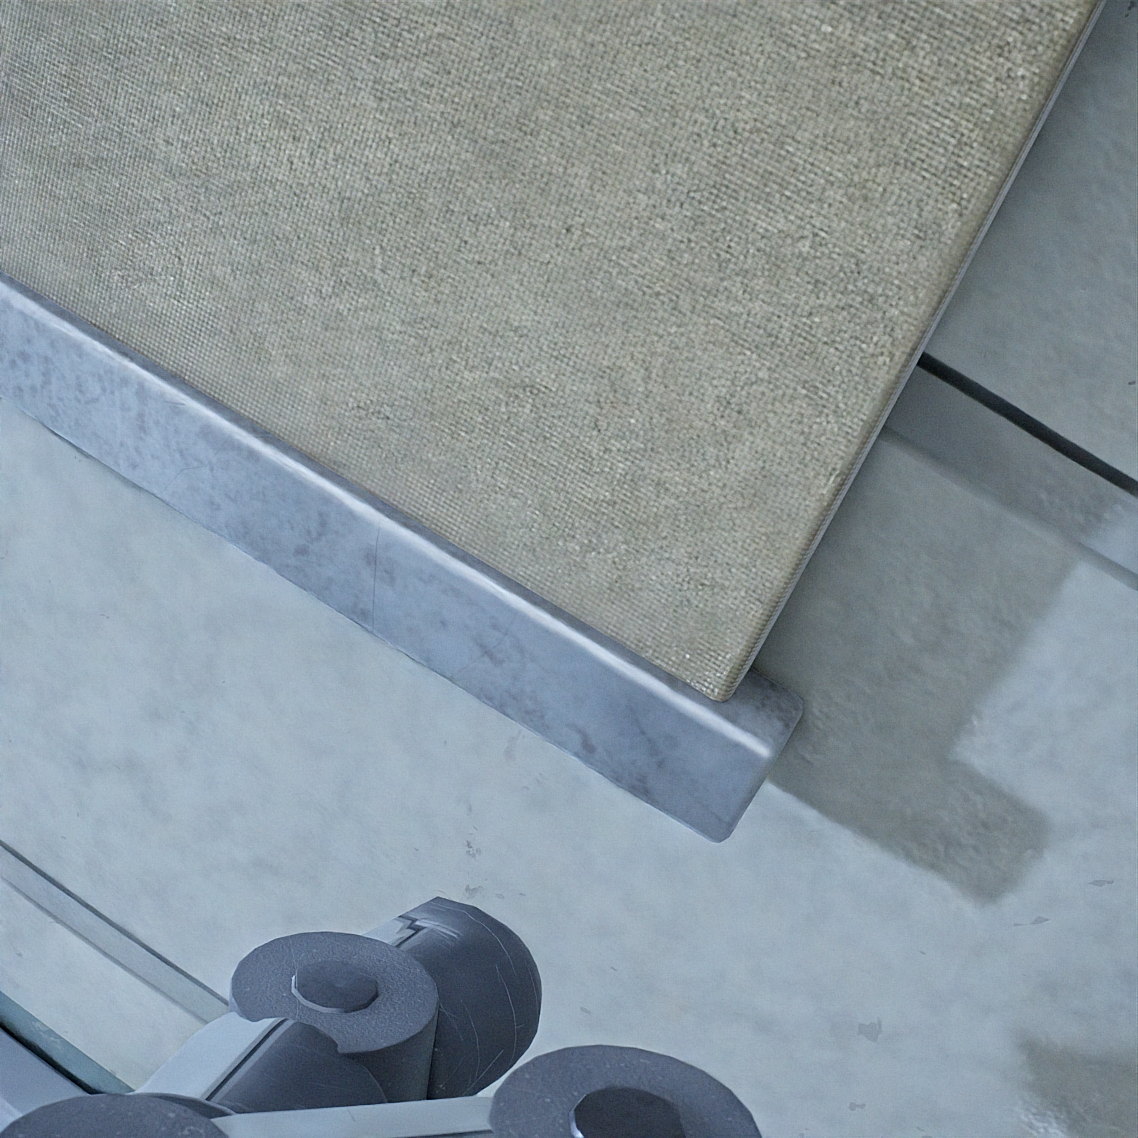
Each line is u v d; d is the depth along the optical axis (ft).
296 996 0.585
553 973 0.889
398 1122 0.389
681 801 0.709
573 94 0.595
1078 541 0.641
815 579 0.704
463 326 0.663
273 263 0.691
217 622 0.880
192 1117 0.378
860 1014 0.805
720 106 0.573
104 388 0.750
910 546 0.677
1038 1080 0.774
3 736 1.018
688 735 0.691
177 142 0.684
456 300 0.659
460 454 0.693
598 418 0.655
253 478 0.734
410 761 0.862
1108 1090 0.758
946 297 0.573
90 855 1.033
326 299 0.687
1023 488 0.642
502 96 0.608
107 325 0.749
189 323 0.727
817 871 0.776
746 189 0.583
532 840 0.849
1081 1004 0.742
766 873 0.790
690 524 0.658
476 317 0.659
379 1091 0.560
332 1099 0.537
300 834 0.929
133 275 0.729
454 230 0.645
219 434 0.731
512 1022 0.639
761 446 0.628
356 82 0.633
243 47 0.648
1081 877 0.711
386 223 0.657
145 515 0.868
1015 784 0.705
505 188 0.626
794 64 0.554
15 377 0.774
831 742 0.739
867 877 0.764
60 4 0.678
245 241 0.692
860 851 0.759
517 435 0.676
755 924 0.808
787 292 0.594
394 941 0.639
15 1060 1.162
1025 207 0.591
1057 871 0.715
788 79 0.557
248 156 0.671
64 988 1.125
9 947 1.135
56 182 0.724
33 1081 1.153
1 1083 1.141
